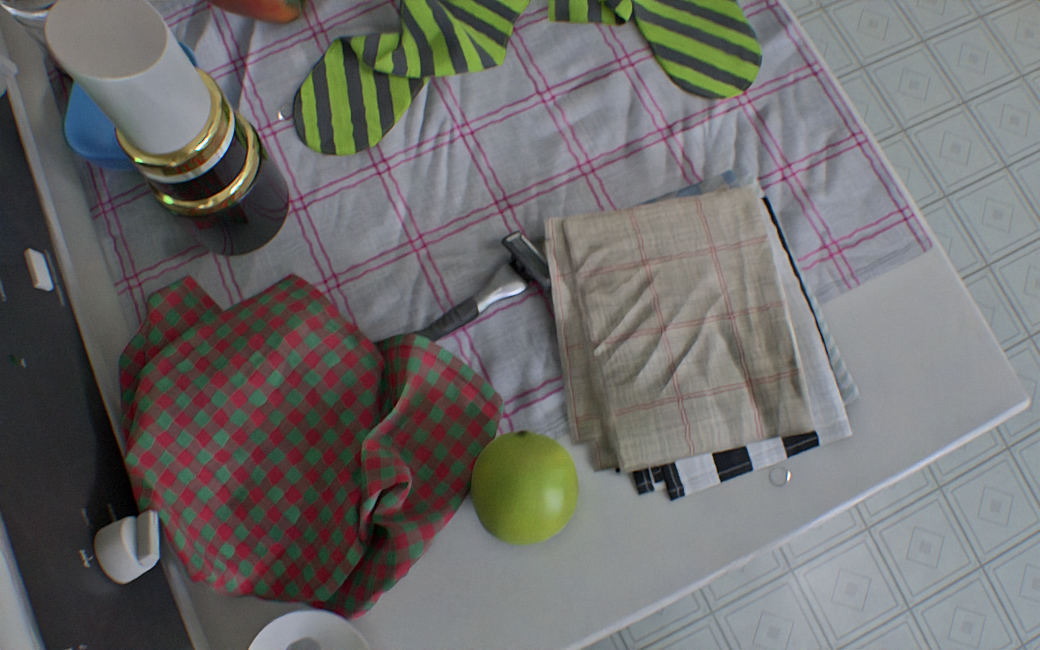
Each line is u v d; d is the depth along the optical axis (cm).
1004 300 160.2
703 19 70.2
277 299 61.7
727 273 63.3
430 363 59.8
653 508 61.1
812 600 147.4
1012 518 150.2
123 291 65.1
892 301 64.6
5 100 66.6
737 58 69.3
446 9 67.6
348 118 68.3
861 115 169.7
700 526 60.8
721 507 61.1
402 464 57.2
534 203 66.6
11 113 66.7
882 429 62.3
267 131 68.3
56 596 47.2
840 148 67.6
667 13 70.4
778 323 61.8
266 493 59.1
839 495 61.2
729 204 64.5
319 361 59.8
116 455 59.5
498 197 66.7
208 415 58.7
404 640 59.0
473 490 57.1
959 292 64.8
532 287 64.9
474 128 68.2
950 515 150.6
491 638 59.0
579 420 62.3
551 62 69.5
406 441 60.1
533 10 70.8
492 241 65.9
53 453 53.1
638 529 60.8
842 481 61.4
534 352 63.8
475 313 62.6
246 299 62.9
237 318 61.2
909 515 150.7
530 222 66.2
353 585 58.3
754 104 68.6
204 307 64.0
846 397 62.1
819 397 61.3
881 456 61.8
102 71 43.5
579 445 62.2
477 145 67.7
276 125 68.4
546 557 60.4
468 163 67.3
